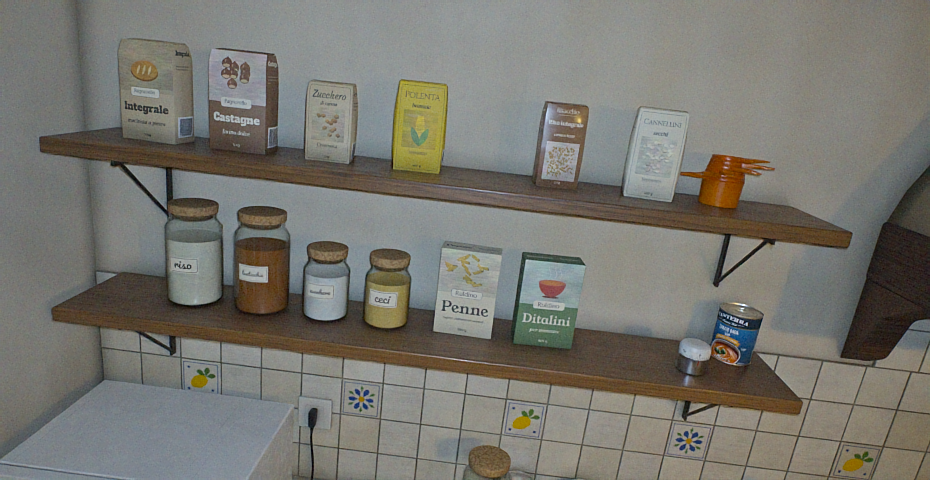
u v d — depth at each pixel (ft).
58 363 4.447
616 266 4.478
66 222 4.348
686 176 4.253
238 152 3.890
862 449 4.750
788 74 4.014
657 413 4.773
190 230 4.317
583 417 4.829
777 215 3.794
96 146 3.651
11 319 3.938
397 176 3.669
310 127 3.855
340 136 3.865
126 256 4.712
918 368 4.525
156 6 4.150
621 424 4.825
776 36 3.951
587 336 4.444
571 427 4.863
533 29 4.036
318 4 4.078
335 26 4.112
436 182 3.615
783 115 4.092
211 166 3.641
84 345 4.724
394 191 3.613
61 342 4.452
